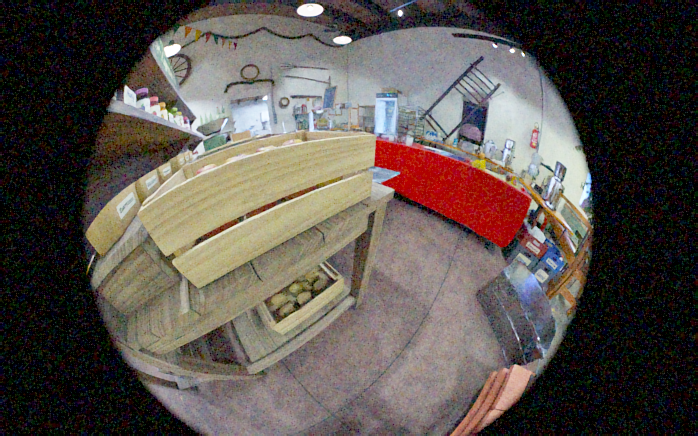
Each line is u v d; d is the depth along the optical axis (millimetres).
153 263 106
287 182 191
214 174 120
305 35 1826
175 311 108
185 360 134
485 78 1047
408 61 2058
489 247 1110
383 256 1177
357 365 548
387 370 503
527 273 436
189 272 131
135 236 71
